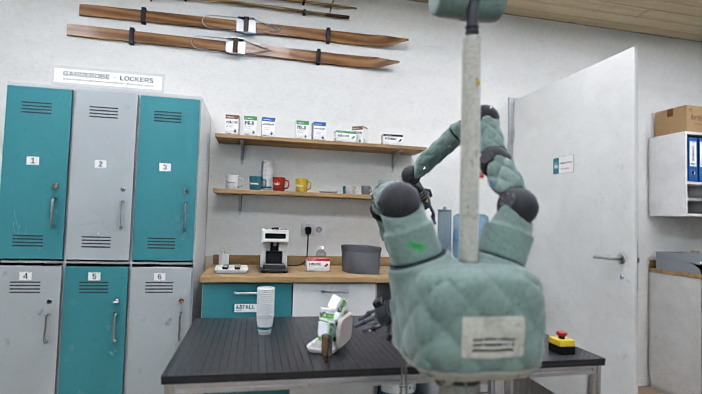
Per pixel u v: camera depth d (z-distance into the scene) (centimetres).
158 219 222.1
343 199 295.0
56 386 211.0
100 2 268.9
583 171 249.0
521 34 327.8
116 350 215.6
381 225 159.5
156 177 222.7
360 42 299.5
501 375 107.4
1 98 255.7
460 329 104.6
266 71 288.0
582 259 247.1
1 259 210.9
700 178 316.9
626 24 334.8
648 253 343.0
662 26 335.9
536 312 108.8
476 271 109.9
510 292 107.8
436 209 308.3
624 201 220.3
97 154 217.5
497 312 106.3
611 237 227.5
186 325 222.7
